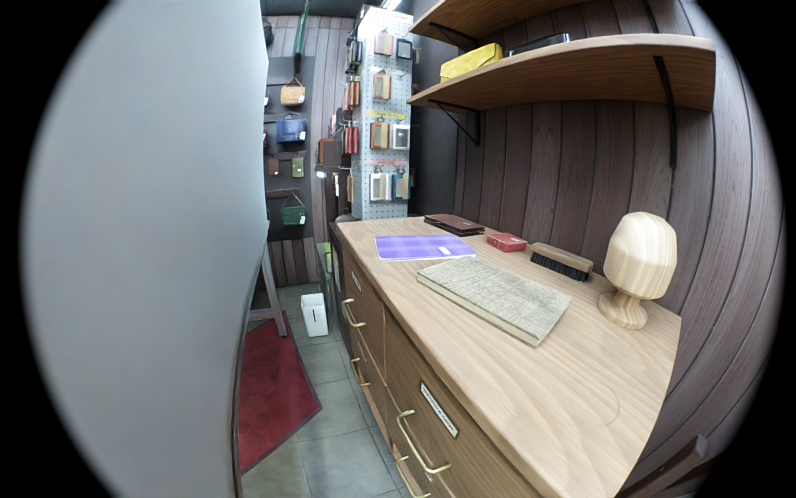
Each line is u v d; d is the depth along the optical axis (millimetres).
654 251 181
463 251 516
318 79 1567
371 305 498
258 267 882
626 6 134
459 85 475
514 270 440
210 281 327
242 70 456
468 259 438
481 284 345
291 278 2048
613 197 366
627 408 120
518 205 634
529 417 148
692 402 130
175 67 139
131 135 100
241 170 612
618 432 101
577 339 235
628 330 229
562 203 497
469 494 194
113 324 78
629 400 127
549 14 329
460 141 826
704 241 173
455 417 226
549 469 96
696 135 145
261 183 1033
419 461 250
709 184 145
